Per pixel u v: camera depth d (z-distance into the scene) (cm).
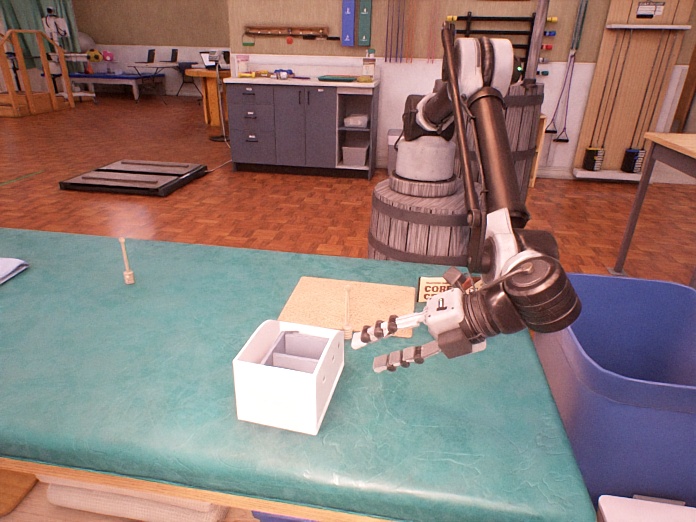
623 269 262.0
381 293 102.8
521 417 69.6
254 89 403.5
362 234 302.3
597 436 84.9
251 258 118.9
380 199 130.5
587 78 406.8
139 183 372.9
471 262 66.6
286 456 62.1
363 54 428.4
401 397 72.9
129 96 1018.7
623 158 421.7
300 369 67.3
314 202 361.6
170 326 89.4
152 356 80.8
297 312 94.7
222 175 429.3
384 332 66.0
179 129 649.3
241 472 61.2
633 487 87.6
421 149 125.4
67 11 849.6
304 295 101.2
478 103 78.8
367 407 70.7
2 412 68.3
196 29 992.0
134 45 1025.7
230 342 85.1
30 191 372.2
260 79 400.3
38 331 87.1
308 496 60.6
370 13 405.2
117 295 99.8
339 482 59.5
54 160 468.7
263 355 74.0
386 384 75.6
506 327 58.9
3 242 124.7
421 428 67.1
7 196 359.2
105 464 64.5
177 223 313.6
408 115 125.1
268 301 99.0
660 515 76.5
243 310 95.4
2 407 69.2
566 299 54.8
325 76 410.2
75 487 96.8
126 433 65.1
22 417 67.5
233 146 428.1
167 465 62.7
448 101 99.0
